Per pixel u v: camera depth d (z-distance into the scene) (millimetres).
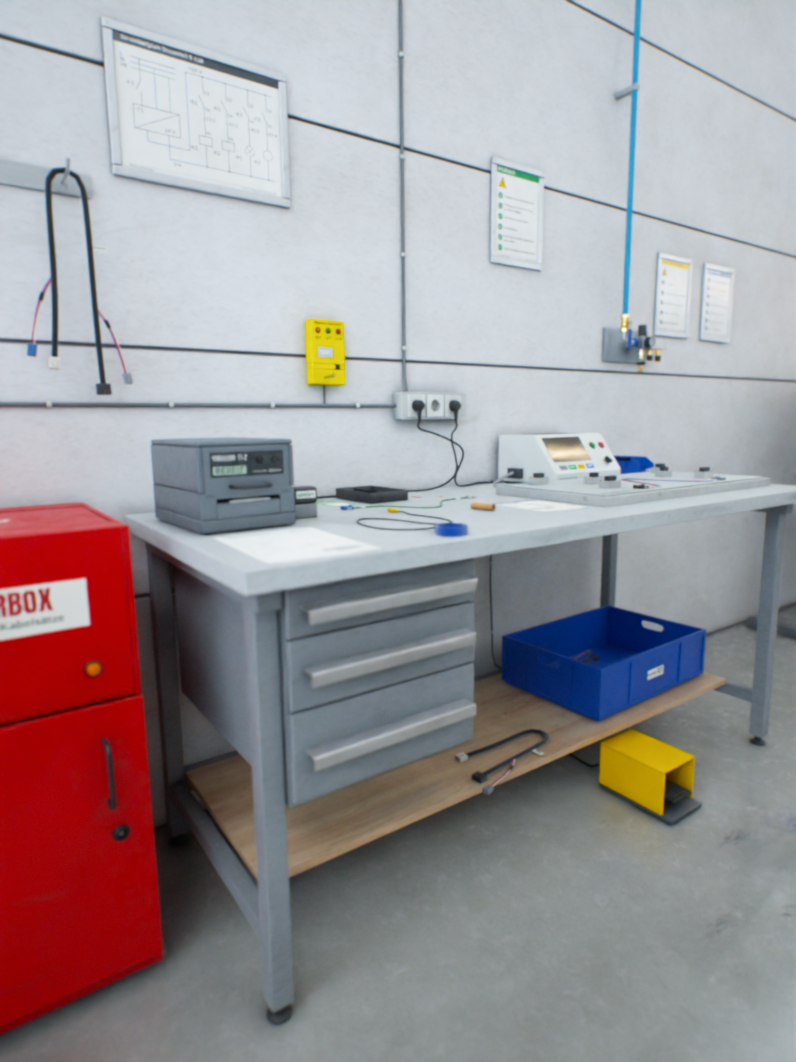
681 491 1830
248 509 1341
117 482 1624
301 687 1114
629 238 2481
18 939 1150
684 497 1824
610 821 1800
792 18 3090
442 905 1495
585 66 2361
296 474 1902
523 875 1591
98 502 1604
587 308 2526
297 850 1386
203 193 1656
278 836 1152
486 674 2336
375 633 1190
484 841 1721
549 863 1632
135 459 1641
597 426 2646
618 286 2614
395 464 2099
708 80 2782
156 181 1581
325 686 1142
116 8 1496
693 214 2838
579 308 2500
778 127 3137
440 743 1317
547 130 2294
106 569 1170
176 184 1606
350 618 1154
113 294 1566
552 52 2263
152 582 1600
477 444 2289
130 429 1626
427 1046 1158
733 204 3002
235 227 1713
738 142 2964
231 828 1465
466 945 1380
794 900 1497
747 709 2480
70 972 1209
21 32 1400
